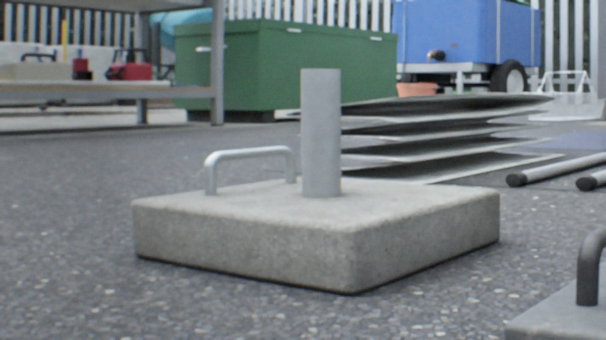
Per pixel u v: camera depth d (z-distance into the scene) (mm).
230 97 3627
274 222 592
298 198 702
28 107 7128
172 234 643
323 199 699
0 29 9484
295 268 584
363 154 1363
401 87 5506
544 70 10031
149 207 655
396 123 1337
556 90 9973
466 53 5751
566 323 403
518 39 6248
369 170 1461
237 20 3583
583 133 2849
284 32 3697
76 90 2654
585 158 1560
